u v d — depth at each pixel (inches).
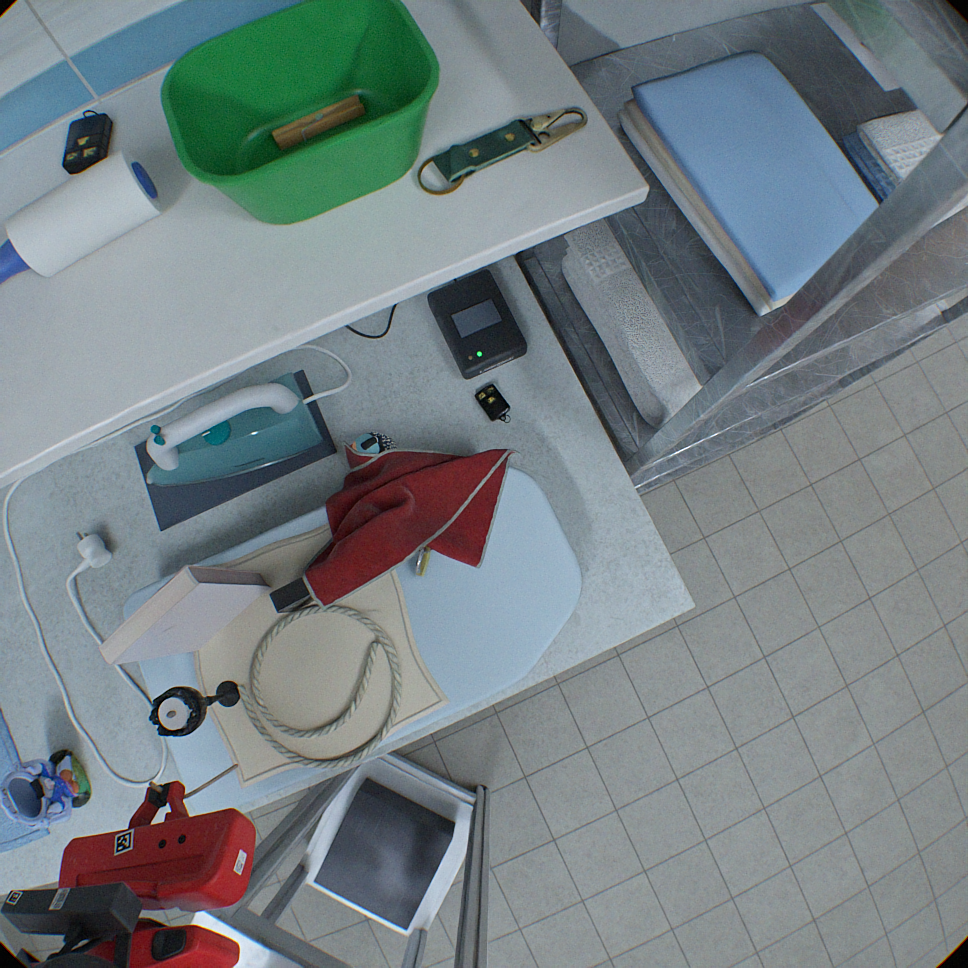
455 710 28.09
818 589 67.01
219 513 33.85
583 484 33.69
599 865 61.59
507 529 29.72
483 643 28.62
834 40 25.74
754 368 18.99
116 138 17.01
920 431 70.52
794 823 61.77
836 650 65.53
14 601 33.05
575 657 31.79
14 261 14.79
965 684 64.09
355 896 52.66
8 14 12.66
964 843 60.09
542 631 28.67
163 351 15.42
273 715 28.12
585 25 23.68
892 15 8.84
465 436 34.43
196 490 33.96
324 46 15.19
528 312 35.92
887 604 66.38
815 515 68.76
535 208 16.00
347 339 35.85
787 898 60.03
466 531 29.56
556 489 33.67
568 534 33.13
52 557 33.55
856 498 69.04
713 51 25.54
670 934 59.73
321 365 35.54
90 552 32.25
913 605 66.24
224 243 16.04
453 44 17.33
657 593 32.36
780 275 21.21
